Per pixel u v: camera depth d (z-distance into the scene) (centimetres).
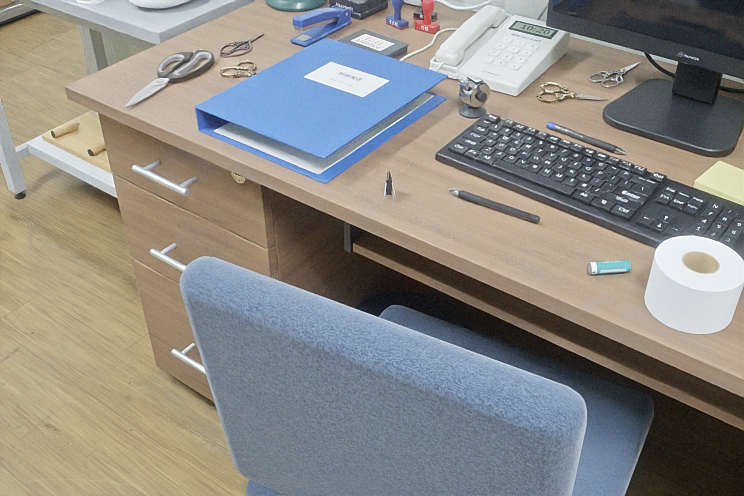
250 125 121.1
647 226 104.7
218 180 134.2
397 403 71.9
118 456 171.8
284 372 78.2
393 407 72.6
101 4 171.5
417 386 68.9
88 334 201.2
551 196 111.0
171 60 147.9
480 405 66.5
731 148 121.2
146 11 168.1
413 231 107.4
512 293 100.8
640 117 128.2
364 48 148.8
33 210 243.4
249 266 141.3
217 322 78.5
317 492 91.6
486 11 148.8
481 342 131.0
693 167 119.3
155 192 148.2
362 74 134.0
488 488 73.4
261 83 131.8
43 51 333.2
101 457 171.6
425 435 72.9
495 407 65.8
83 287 215.3
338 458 83.9
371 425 76.4
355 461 82.5
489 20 147.1
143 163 145.8
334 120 122.0
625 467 112.3
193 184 139.3
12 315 206.8
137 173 148.7
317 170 118.4
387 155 122.4
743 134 126.8
